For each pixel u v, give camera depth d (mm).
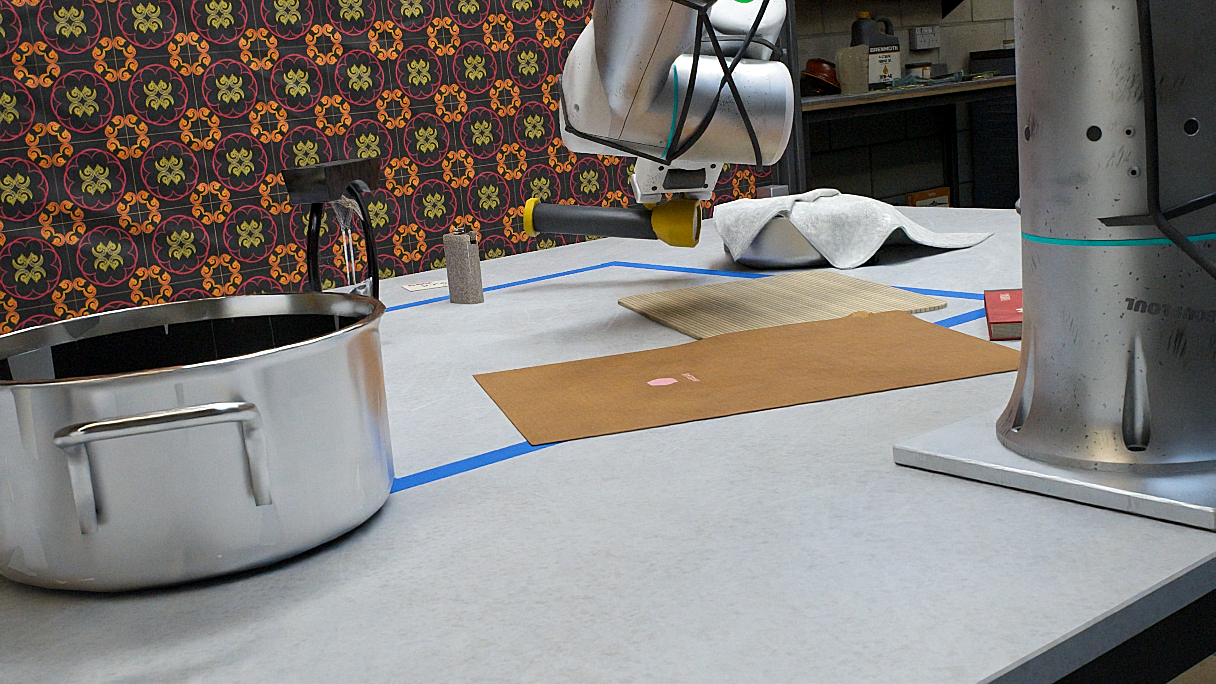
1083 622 573
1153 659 628
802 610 613
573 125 1249
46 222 1546
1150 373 723
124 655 633
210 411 641
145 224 1616
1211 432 719
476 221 1901
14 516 708
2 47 1499
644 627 610
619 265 1741
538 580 679
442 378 1169
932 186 5776
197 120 1642
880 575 645
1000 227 1767
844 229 1553
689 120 1256
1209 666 1782
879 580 639
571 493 815
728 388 1033
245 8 1666
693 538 719
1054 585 614
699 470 837
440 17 1834
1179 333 718
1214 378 722
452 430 990
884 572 648
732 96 1260
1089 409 739
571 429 956
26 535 707
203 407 641
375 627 639
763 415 952
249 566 719
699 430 928
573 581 674
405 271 1839
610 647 593
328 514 743
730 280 1544
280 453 716
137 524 693
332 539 754
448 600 664
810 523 725
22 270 1535
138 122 1599
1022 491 744
